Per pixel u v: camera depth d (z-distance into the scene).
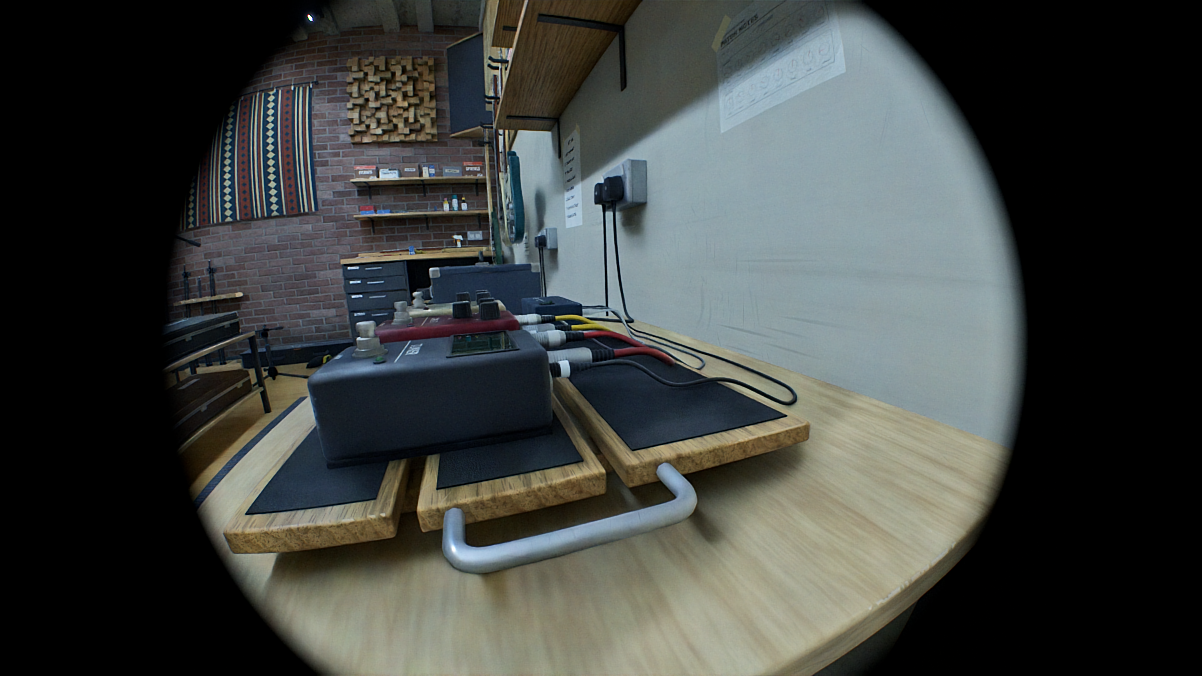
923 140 0.270
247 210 3.041
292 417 0.323
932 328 0.288
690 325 0.656
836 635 0.114
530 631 0.125
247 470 0.228
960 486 0.181
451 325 0.297
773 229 0.453
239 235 3.074
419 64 3.271
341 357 0.199
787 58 0.386
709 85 0.527
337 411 0.172
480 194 3.728
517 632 0.125
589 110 1.016
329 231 3.346
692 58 0.553
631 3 0.670
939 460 0.210
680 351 0.511
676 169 0.643
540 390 0.203
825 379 0.403
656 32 0.638
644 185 0.748
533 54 0.858
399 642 0.118
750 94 0.452
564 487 0.169
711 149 0.546
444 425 0.190
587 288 1.204
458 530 0.141
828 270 0.385
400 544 0.169
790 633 0.117
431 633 0.123
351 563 0.155
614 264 0.963
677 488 0.166
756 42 0.426
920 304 0.296
